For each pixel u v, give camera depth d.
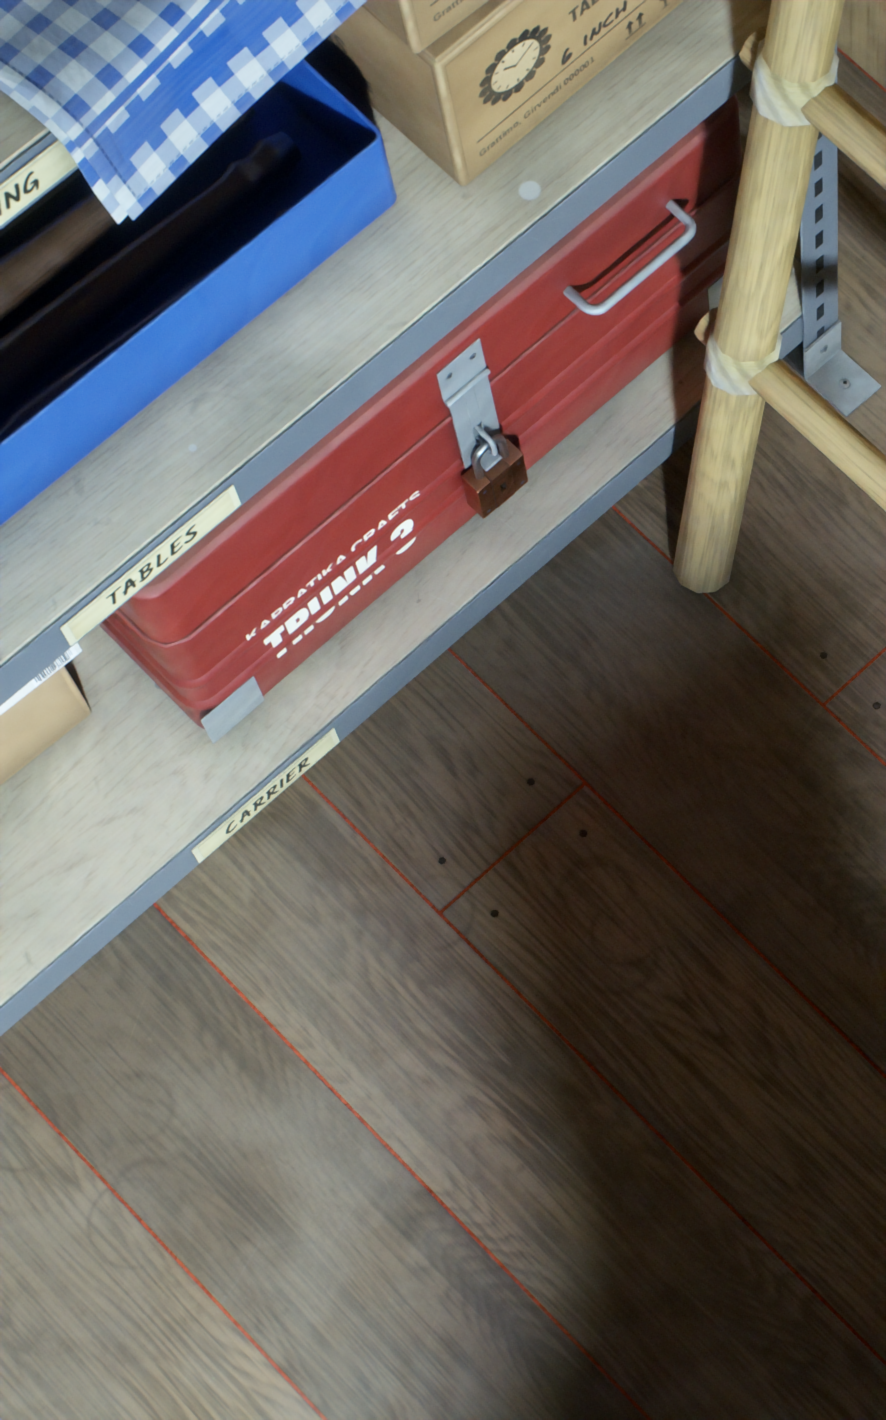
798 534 2.569
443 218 2.069
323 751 2.427
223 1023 2.426
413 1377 2.337
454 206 2.072
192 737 2.399
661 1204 2.382
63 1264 2.363
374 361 2.039
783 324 2.521
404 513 2.340
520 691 2.520
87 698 2.409
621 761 2.501
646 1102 2.408
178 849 2.369
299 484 2.183
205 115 1.658
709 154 2.292
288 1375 2.337
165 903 2.459
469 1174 2.389
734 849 2.477
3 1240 2.369
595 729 2.510
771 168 2.073
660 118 2.100
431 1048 2.421
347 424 2.190
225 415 2.020
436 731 2.508
